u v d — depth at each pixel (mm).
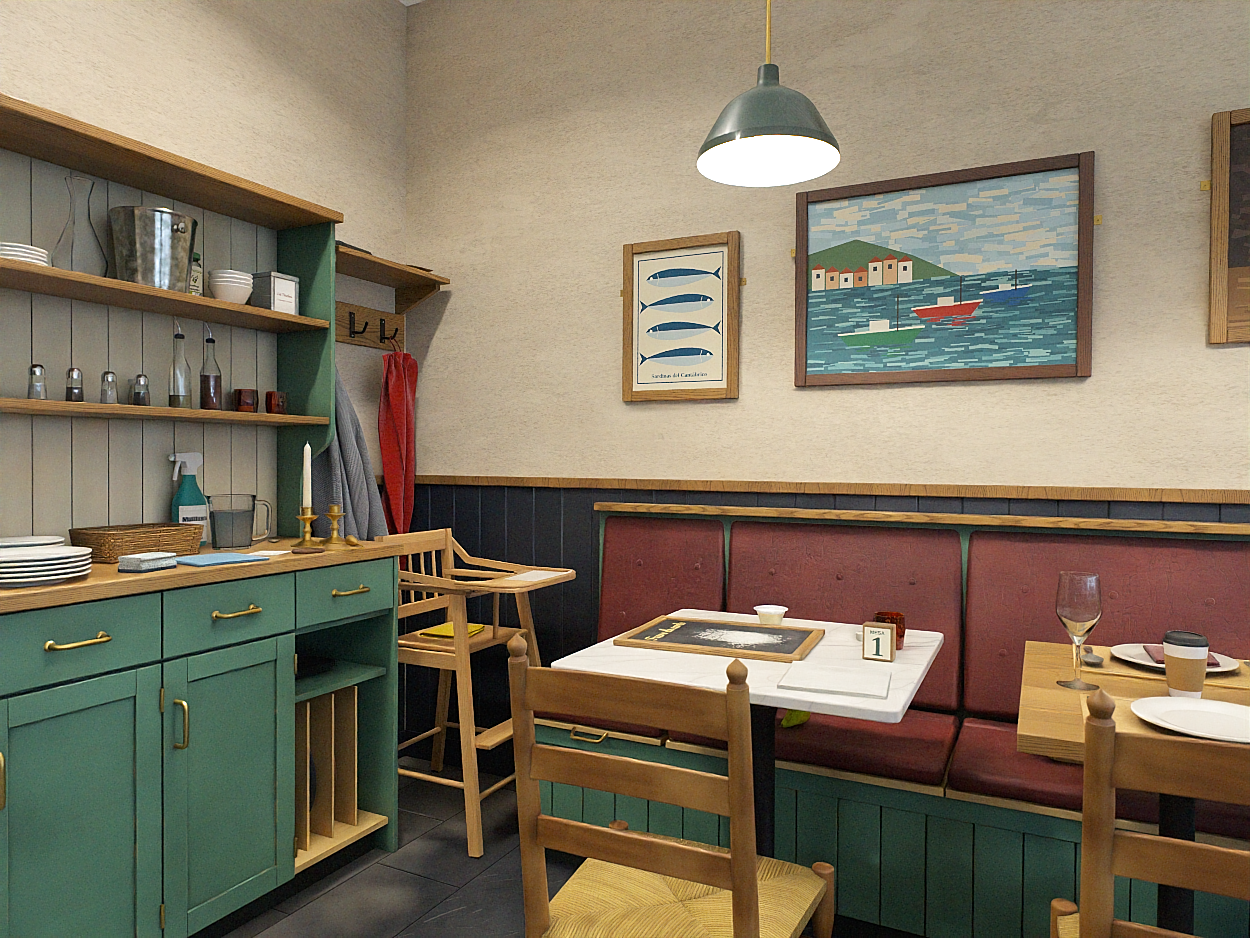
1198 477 2045
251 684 1965
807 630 1883
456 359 3072
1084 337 2132
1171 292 2067
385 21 3063
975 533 2230
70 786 1601
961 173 2260
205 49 2410
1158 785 892
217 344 2407
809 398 2479
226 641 1896
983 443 2265
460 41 3050
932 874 1863
